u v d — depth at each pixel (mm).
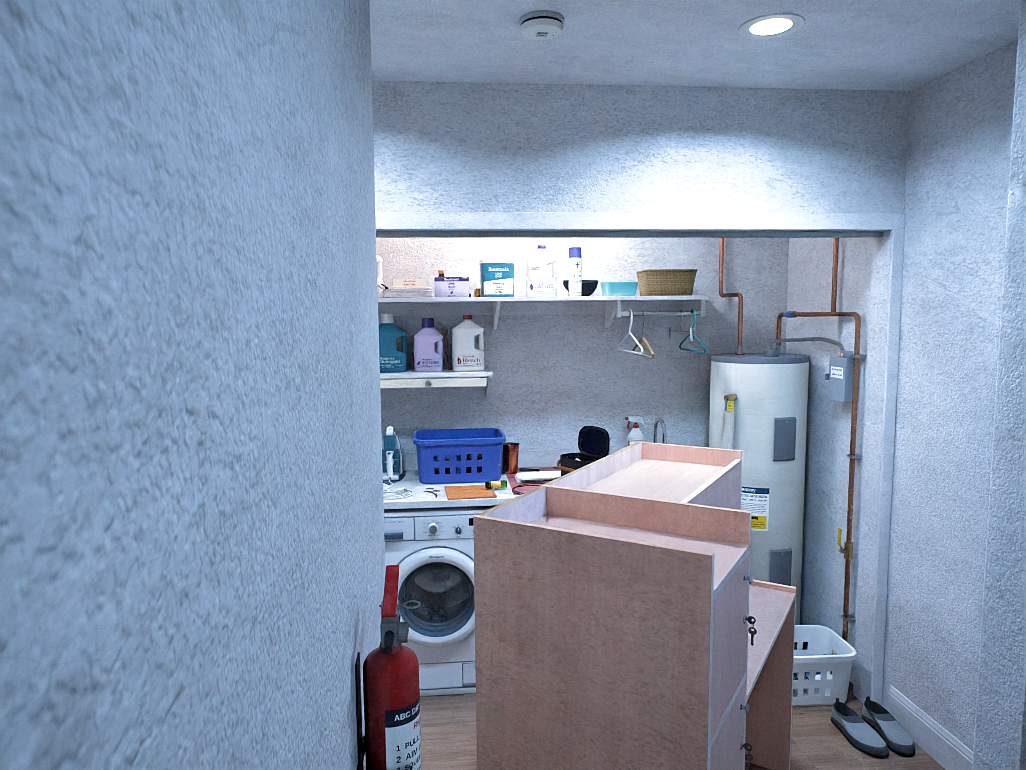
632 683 1614
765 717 2648
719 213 2770
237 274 459
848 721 2862
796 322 3721
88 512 260
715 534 1856
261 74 534
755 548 3414
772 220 2791
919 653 2807
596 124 2704
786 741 2617
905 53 2393
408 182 2664
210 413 400
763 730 2657
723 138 2754
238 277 461
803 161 2791
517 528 1733
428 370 3479
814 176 2802
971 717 2536
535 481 3392
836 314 3265
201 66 396
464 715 3042
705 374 3817
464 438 3677
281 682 561
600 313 3710
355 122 1165
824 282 3444
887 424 2923
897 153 2822
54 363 239
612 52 2358
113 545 279
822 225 2812
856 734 2802
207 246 400
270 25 566
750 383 3348
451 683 3222
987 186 2416
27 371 223
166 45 344
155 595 319
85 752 254
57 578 238
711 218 2768
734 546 1803
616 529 1954
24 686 218
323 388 792
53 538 236
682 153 2745
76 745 248
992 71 2385
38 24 233
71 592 247
